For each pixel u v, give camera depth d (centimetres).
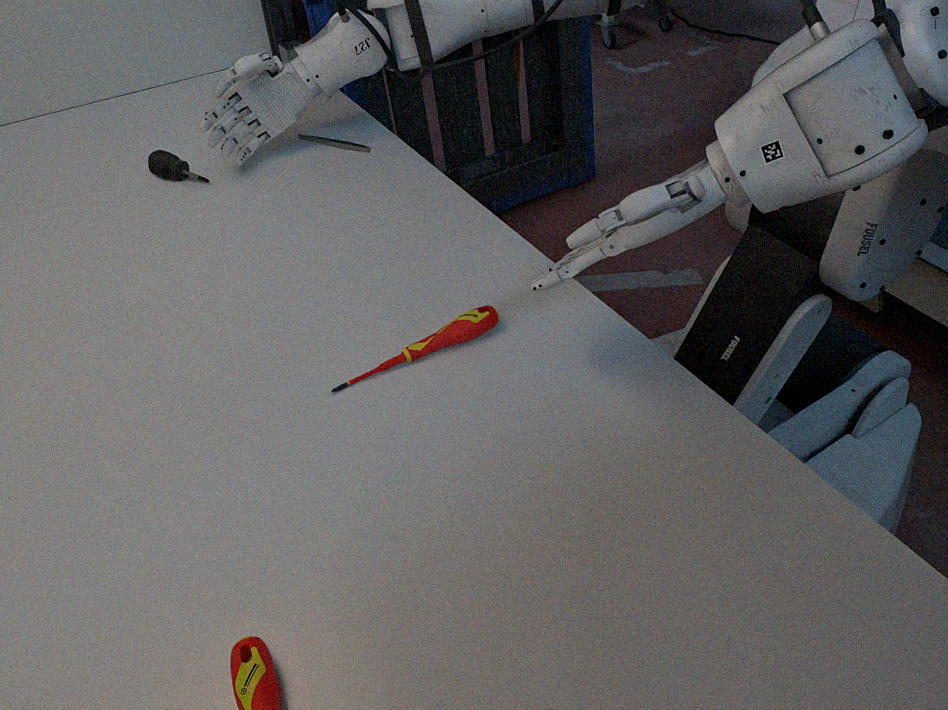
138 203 93.6
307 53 92.3
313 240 86.6
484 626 51.3
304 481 60.8
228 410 66.9
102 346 73.7
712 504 58.2
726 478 60.0
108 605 53.1
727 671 48.6
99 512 59.1
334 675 49.0
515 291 78.6
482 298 77.9
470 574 54.2
